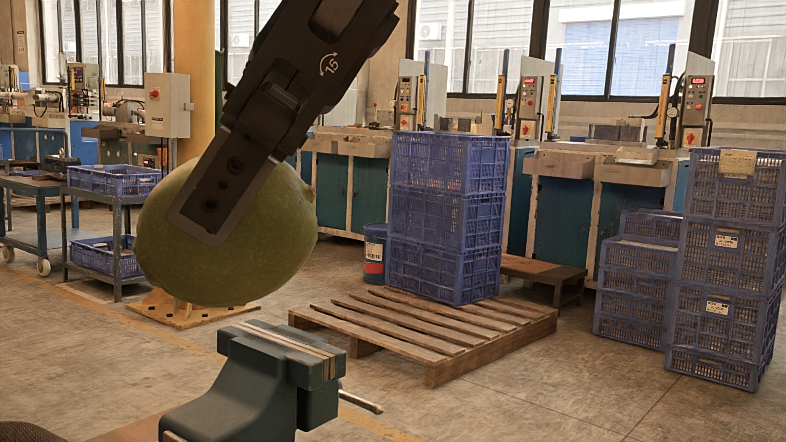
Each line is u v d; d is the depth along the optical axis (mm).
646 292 3518
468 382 2945
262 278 240
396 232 3960
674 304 3167
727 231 3014
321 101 186
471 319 3451
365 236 4584
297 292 4256
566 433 2516
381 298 3758
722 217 3010
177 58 3501
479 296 3801
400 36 7235
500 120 4710
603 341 3605
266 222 234
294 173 253
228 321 3616
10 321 3465
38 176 4510
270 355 618
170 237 230
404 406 2670
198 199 210
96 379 2794
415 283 3877
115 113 7786
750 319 2985
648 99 5668
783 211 2980
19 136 9501
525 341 3466
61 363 2947
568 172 4144
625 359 3347
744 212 2964
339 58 182
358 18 178
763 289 2932
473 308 3654
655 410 2767
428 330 3243
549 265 4298
